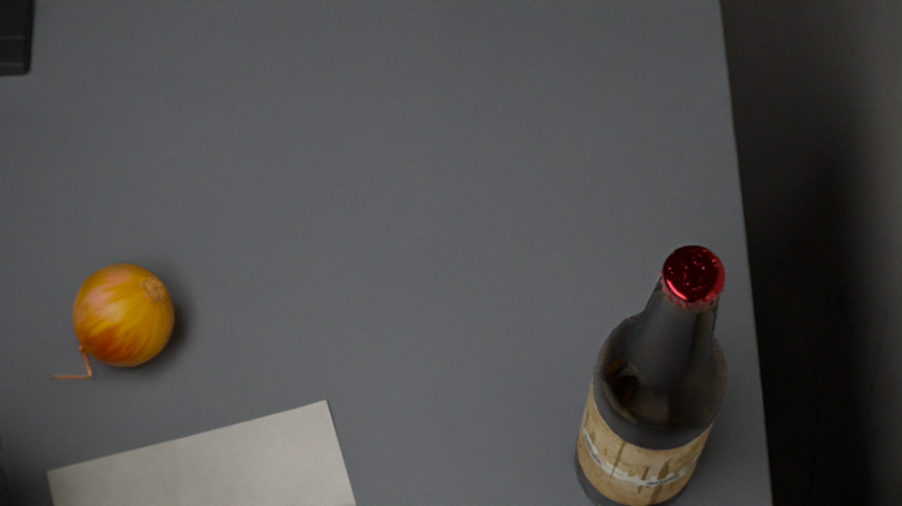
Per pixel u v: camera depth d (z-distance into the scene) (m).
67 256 1.114
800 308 1.685
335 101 1.162
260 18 1.183
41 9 1.179
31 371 1.085
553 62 1.179
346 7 1.188
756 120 1.854
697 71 1.181
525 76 1.174
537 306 1.115
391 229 1.130
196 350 1.095
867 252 1.460
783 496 1.761
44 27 1.174
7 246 1.115
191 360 1.092
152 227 1.124
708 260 0.870
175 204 1.130
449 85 1.169
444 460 1.075
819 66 1.598
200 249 1.120
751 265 1.891
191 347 1.095
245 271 1.115
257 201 1.133
